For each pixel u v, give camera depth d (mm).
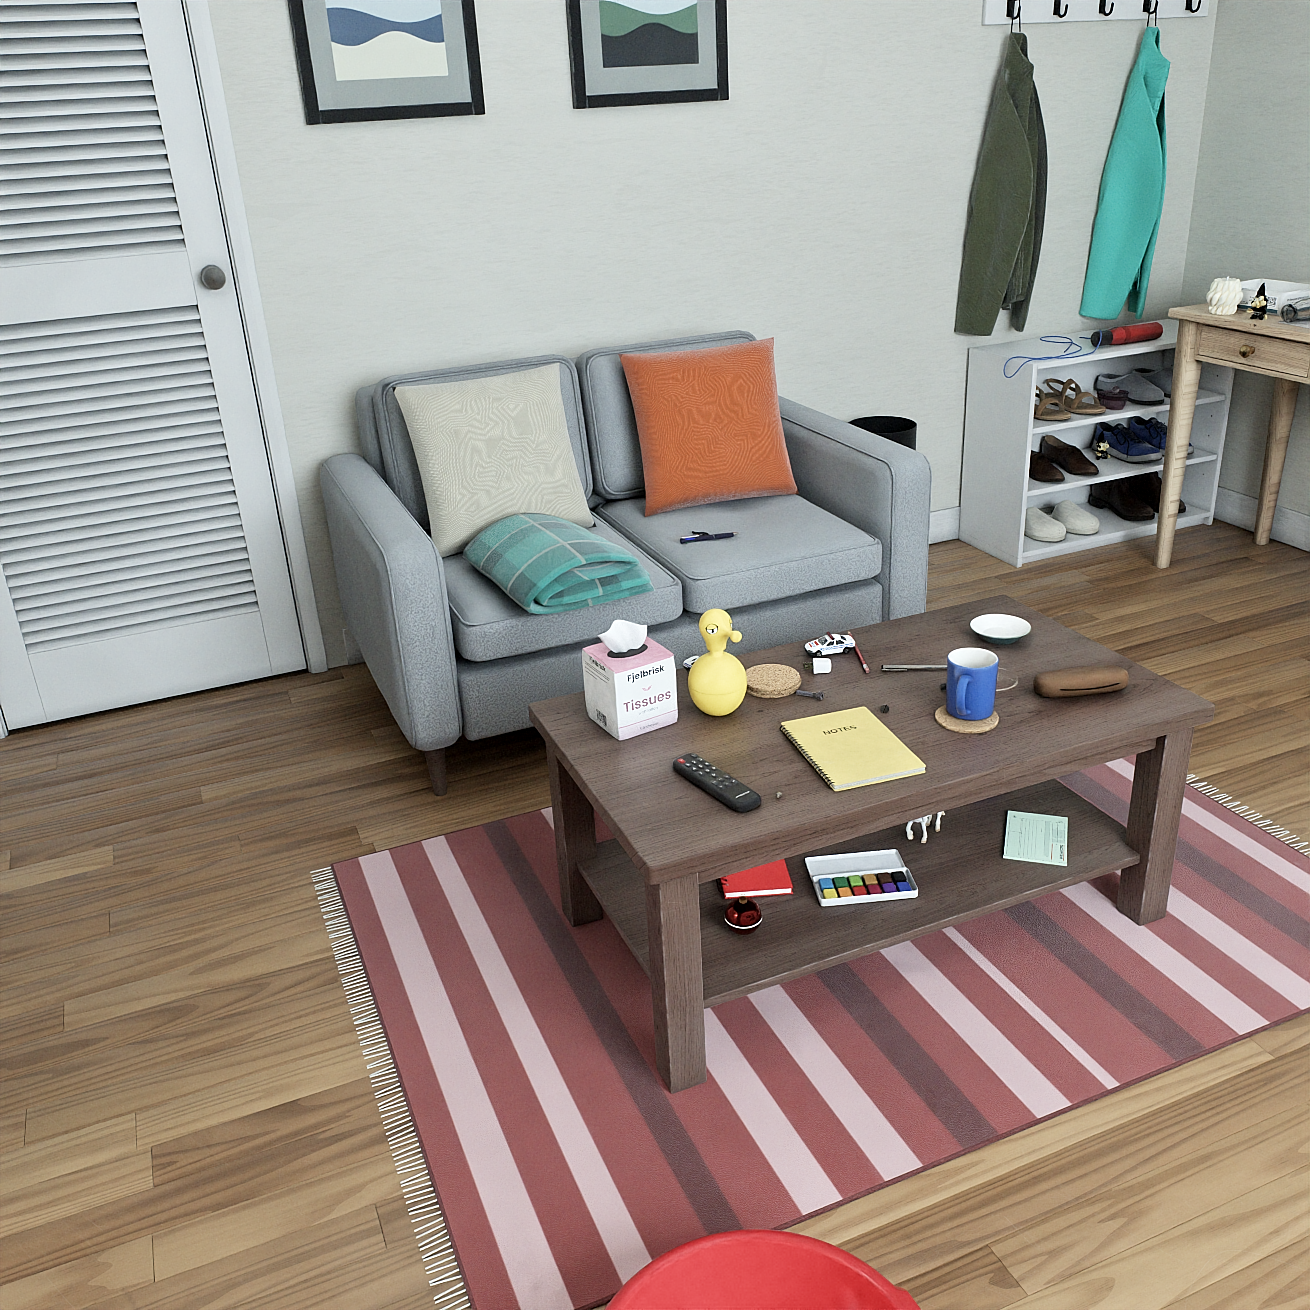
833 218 3410
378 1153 1776
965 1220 1623
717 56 3094
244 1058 1967
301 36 2714
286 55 2738
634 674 1931
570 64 2978
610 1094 1849
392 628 2447
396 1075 1916
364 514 2602
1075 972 2046
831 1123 1777
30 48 2555
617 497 3110
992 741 1903
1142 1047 1883
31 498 2886
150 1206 1710
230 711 3108
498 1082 1883
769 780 1830
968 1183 1677
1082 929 2147
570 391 3001
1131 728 1919
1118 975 2035
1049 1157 1710
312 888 2386
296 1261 1616
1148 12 3522
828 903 2011
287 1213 1687
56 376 2814
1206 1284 1521
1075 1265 1554
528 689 2612
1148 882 2109
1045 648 2199
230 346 2918
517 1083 1879
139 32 2618
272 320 2932
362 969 2155
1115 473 3767
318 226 2895
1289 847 2339
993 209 3508
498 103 2951
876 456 2828
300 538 3139
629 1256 1591
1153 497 4002
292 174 2832
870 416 3587
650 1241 1610
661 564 2782
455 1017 2021
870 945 1922
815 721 1966
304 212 2872
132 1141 1820
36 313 2734
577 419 3035
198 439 2978
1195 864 2304
